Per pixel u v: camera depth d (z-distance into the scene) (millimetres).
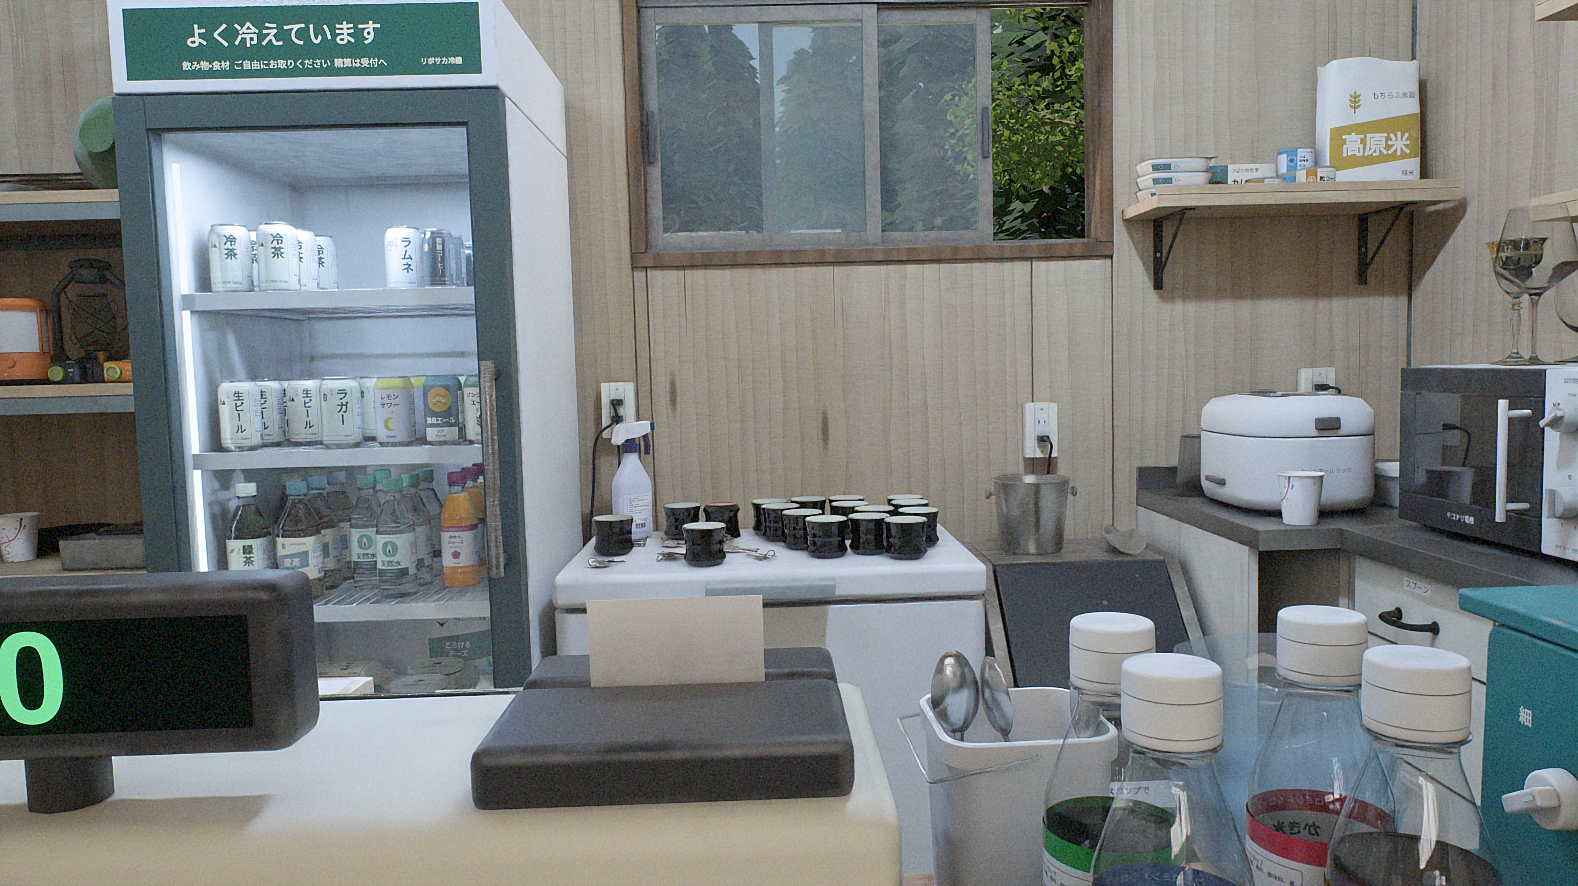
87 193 1945
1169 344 2477
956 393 2472
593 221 2419
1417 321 2460
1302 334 2484
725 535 2197
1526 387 1546
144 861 297
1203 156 2446
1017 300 2460
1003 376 2472
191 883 296
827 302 2448
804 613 1908
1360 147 2340
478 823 303
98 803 320
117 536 2111
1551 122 2029
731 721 325
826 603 1927
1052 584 2146
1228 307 2474
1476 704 1564
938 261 2448
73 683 307
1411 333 2484
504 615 1808
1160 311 2470
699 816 304
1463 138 2282
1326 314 2482
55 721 308
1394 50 2440
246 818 307
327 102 1736
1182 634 2074
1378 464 2174
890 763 1933
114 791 327
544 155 2107
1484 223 2224
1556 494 1462
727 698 348
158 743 310
